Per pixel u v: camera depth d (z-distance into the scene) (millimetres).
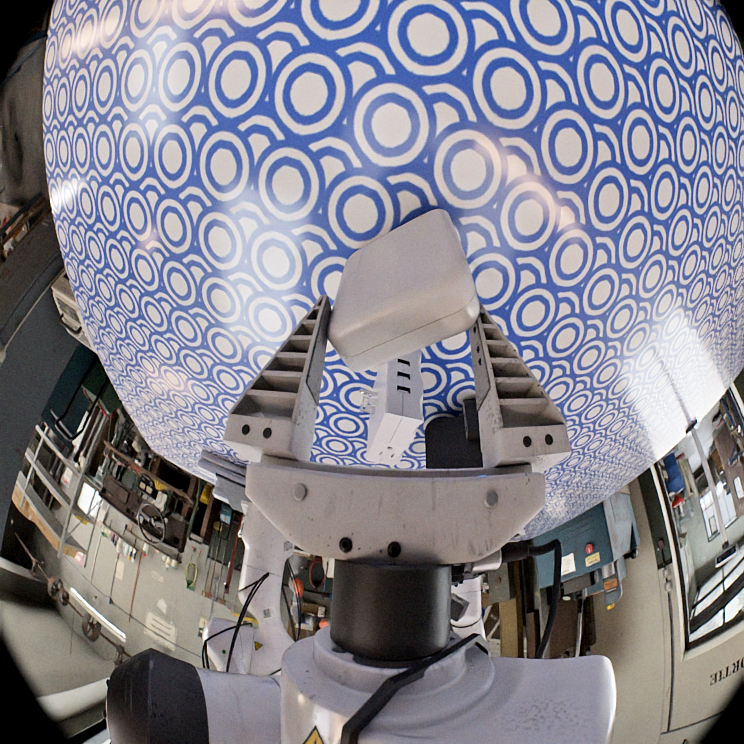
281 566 524
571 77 98
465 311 129
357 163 163
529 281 212
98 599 1440
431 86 126
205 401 373
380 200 181
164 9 53
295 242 204
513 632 1001
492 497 89
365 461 448
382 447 250
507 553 89
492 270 210
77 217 146
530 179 156
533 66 102
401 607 67
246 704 65
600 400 317
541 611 975
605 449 428
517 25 86
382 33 104
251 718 58
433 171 164
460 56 109
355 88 129
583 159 135
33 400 376
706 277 148
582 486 570
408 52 112
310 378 129
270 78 119
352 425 374
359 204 183
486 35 96
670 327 213
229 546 3428
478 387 137
